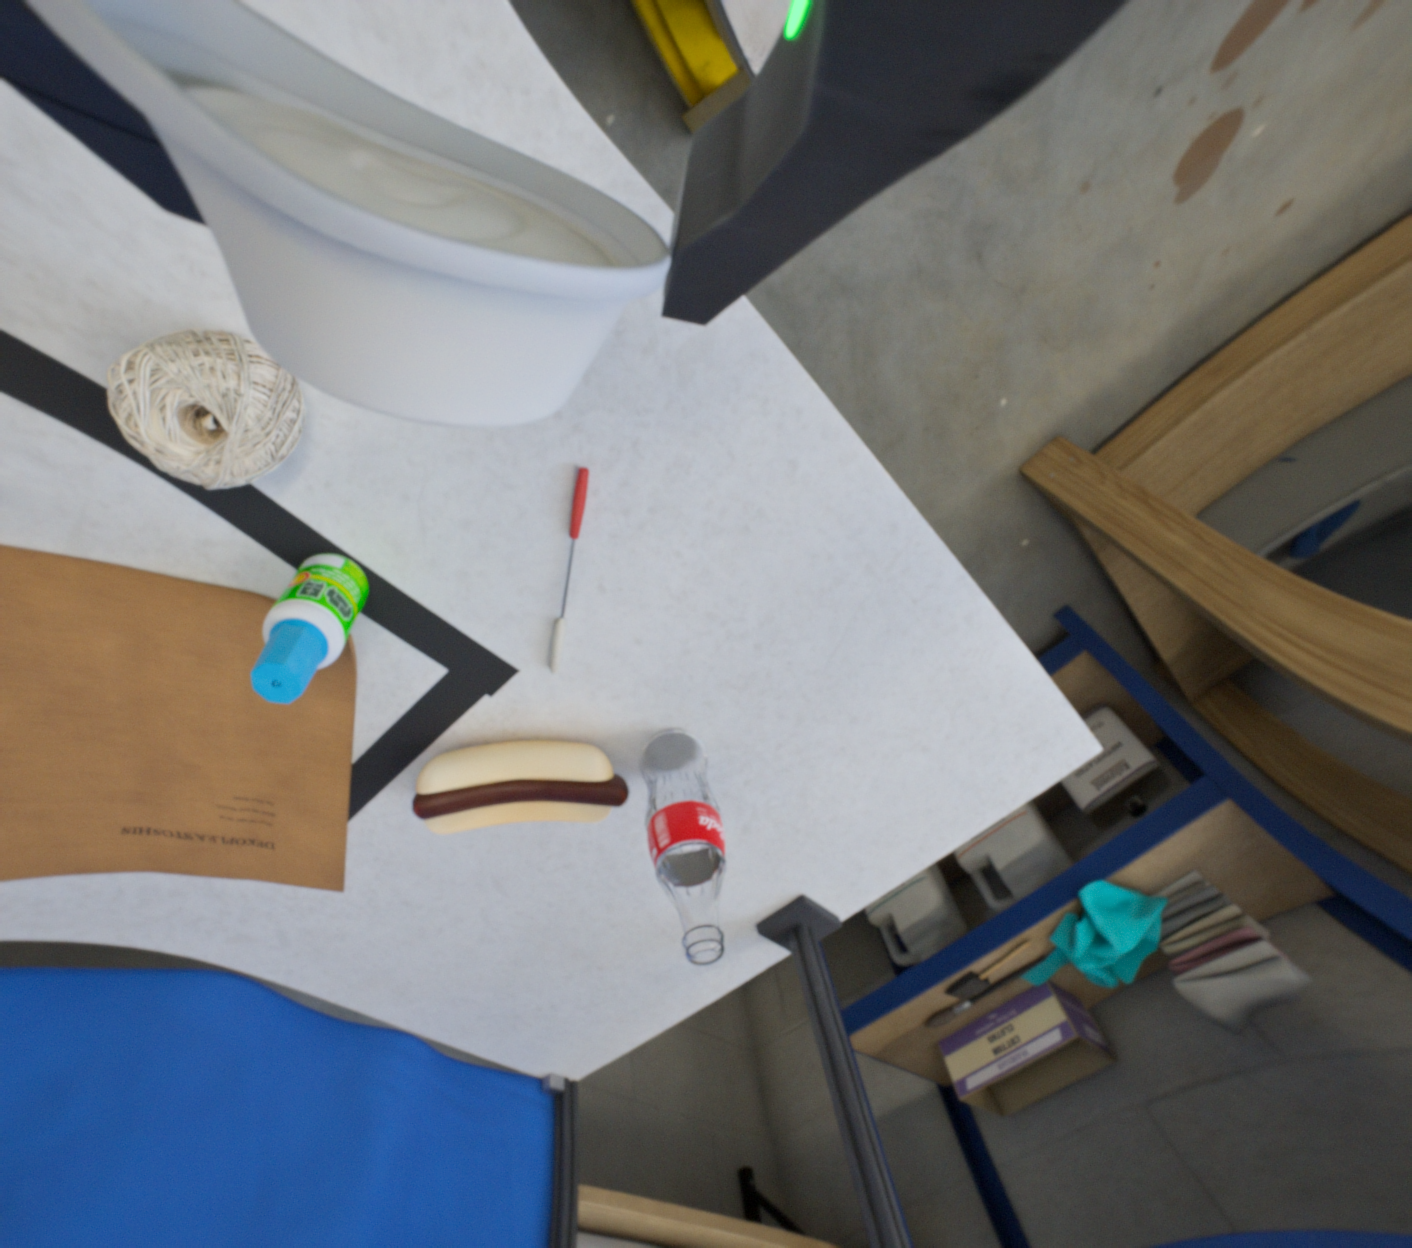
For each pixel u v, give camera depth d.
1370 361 1.086
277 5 0.303
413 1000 0.687
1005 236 1.036
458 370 0.103
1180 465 1.134
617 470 0.425
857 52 0.079
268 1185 0.585
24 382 0.359
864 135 0.089
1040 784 0.638
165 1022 0.585
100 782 0.488
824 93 0.084
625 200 0.349
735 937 0.697
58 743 0.467
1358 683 0.703
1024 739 0.603
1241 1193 1.128
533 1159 0.728
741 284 0.123
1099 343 1.147
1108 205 1.032
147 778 0.492
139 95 0.082
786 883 0.662
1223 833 1.067
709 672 0.517
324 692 0.475
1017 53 0.079
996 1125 1.333
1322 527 1.172
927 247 1.032
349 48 0.307
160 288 0.342
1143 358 1.171
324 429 0.387
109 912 0.563
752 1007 1.906
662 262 0.113
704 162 0.116
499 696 0.502
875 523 0.470
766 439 0.428
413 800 0.488
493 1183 0.691
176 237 0.333
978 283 1.070
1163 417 1.124
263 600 0.430
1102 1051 1.184
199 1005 0.600
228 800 0.512
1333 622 0.746
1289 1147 1.122
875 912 1.506
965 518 1.294
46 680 0.442
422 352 0.099
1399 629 0.713
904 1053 1.305
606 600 0.472
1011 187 1.000
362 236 0.082
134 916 0.570
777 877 0.656
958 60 0.079
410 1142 0.655
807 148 0.092
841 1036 0.594
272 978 0.640
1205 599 0.859
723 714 0.540
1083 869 1.114
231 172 0.081
